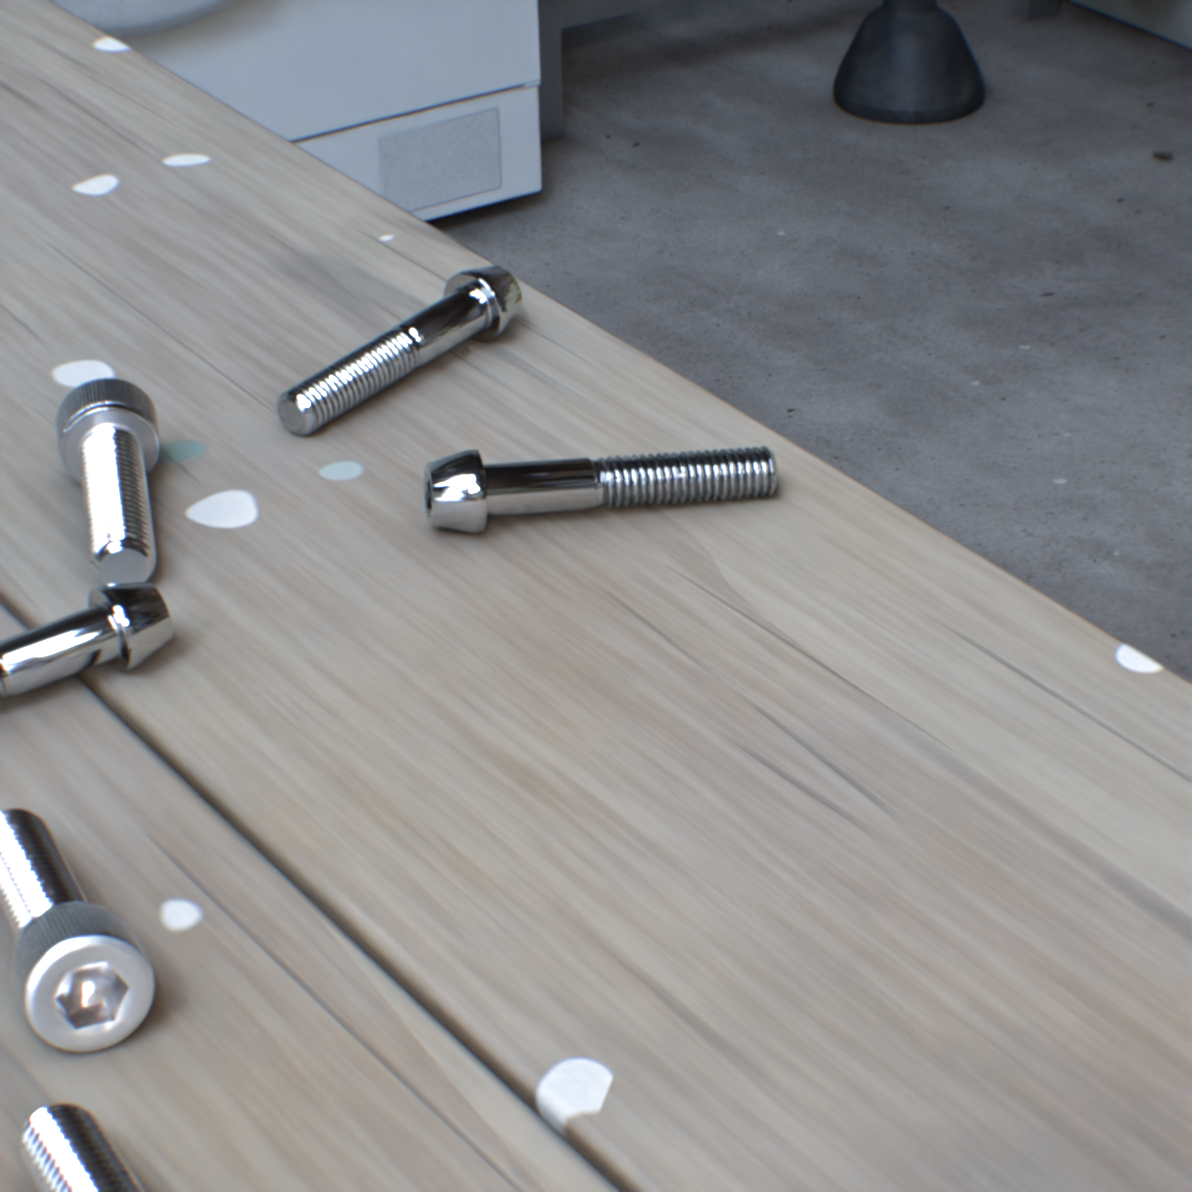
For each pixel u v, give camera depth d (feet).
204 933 1.331
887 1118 1.212
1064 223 8.764
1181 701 1.470
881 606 1.555
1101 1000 1.273
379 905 1.346
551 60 9.297
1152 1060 1.237
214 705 1.491
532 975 1.299
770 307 8.320
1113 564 7.075
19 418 1.764
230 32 8.125
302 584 1.590
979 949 1.306
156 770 1.443
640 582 1.582
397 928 1.331
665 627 1.543
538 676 1.506
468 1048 1.275
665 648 1.525
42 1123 1.178
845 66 9.540
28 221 2.014
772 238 8.718
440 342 1.787
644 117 9.548
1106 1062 1.237
